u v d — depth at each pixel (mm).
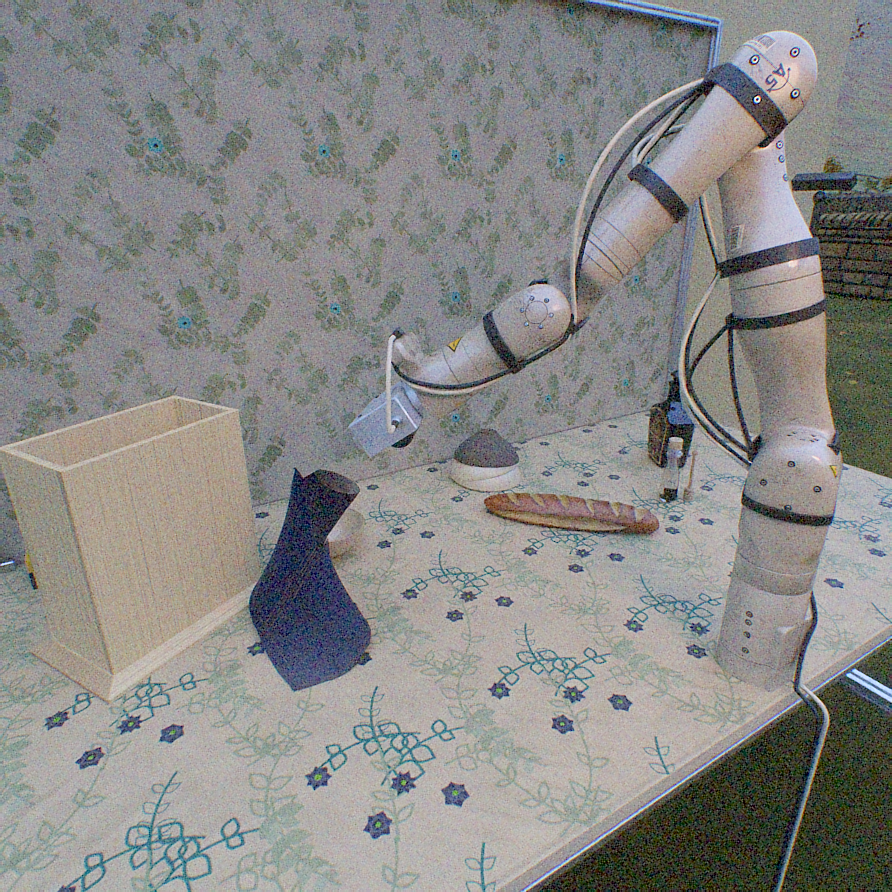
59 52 890
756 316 673
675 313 1760
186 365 1114
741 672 798
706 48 1517
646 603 958
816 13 1974
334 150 1132
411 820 625
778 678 780
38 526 766
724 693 782
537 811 633
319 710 761
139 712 760
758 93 594
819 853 1323
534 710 758
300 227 1143
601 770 678
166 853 595
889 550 1097
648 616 928
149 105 965
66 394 1030
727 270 693
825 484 675
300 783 665
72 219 959
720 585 1001
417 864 583
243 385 1180
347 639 833
